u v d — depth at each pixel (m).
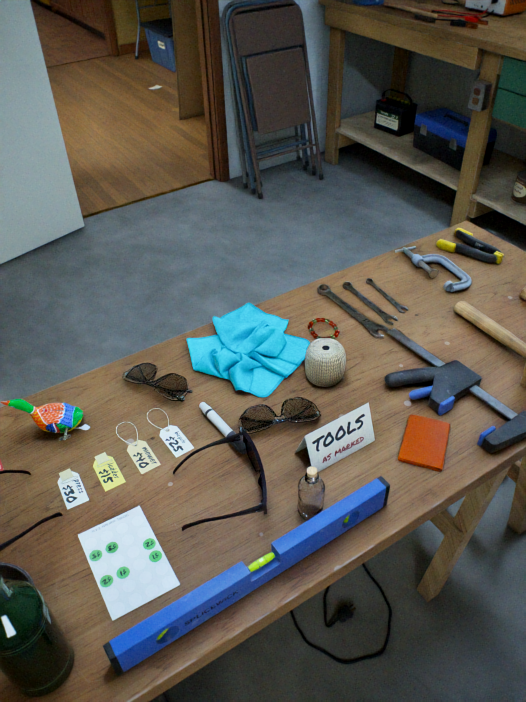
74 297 2.627
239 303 2.559
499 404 1.046
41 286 2.699
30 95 2.573
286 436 1.023
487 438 0.973
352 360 1.165
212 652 0.761
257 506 0.861
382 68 3.650
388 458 0.981
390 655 1.446
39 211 2.859
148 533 0.885
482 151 2.645
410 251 1.422
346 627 1.502
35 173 2.755
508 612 1.517
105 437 1.032
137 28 5.589
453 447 0.994
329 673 1.419
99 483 0.958
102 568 0.844
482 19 2.547
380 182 3.408
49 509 0.922
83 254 2.899
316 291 1.343
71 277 2.748
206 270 2.761
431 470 0.960
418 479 0.947
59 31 6.480
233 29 2.891
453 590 1.567
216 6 2.871
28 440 1.031
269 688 1.397
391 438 1.013
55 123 2.717
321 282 1.370
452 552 1.436
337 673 1.418
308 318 1.269
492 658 1.432
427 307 1.288
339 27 3.041
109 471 0.975
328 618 1.521
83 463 0.990
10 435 1.040
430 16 2.565
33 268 2.816
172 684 0.750
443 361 1.156
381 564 1.630
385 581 1.593
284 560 0.816
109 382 1.136
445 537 1.446
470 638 1.471
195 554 0.858
